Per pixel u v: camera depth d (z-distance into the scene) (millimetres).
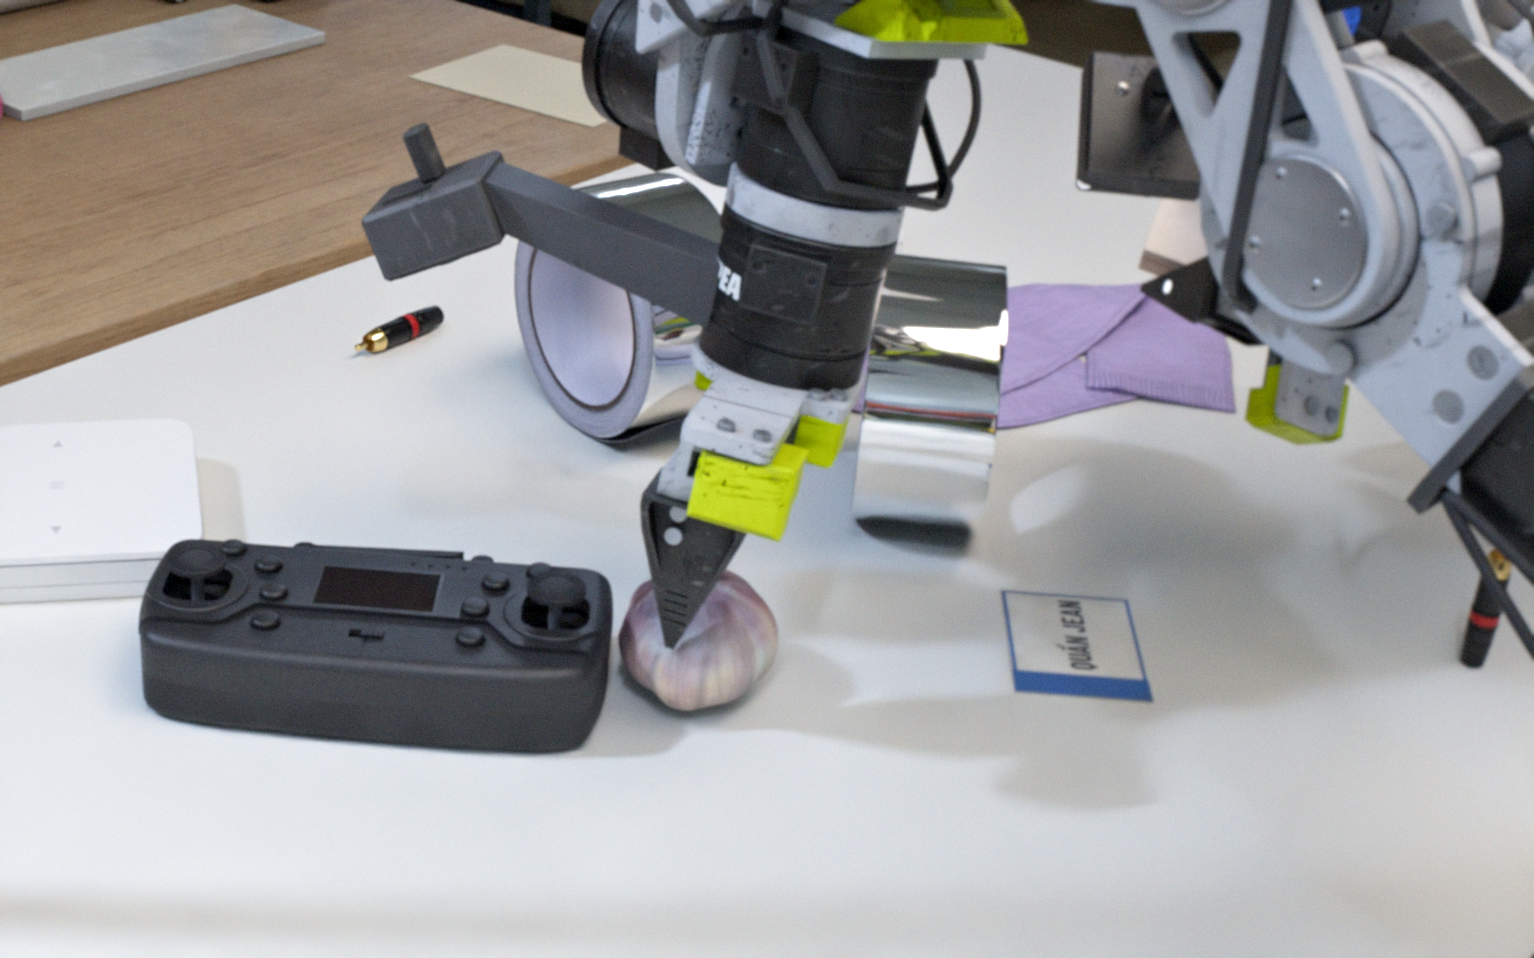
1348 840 642
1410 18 510
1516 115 456
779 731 711
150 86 1389
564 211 681
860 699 727
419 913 630
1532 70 598
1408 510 837
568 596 705
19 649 765
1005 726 709
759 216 654
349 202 1197
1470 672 726
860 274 655
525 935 620
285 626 715
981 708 720
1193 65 500
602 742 708
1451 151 452
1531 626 752
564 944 616
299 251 1132
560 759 700
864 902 628
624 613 782
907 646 757
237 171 1245
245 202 1199
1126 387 936
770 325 661
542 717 694
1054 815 663
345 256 1146
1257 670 734
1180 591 785
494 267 1082
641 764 697
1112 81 665
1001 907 623
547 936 619
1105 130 663
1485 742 686
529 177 702
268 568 742
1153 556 810
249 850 659
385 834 665
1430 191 455
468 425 922
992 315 779
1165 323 1006
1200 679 730
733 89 648
